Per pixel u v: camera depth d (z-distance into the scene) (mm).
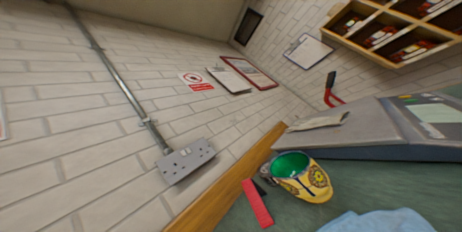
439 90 249
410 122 166
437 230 91
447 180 114
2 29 335
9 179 176
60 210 176
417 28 476
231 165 339
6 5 400
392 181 138
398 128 158
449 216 94
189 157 278
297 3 767
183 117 385
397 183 133
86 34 437
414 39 545
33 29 379
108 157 239
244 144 413
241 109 554
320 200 159
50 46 361
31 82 274
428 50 476
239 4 979
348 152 190
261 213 179
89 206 189
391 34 518
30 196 173
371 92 729
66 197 186
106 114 294
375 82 697
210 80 619
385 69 648
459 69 509
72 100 284
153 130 294
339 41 667
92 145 242
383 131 159
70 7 515
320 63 836
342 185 166
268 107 681
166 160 253
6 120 216
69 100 281
